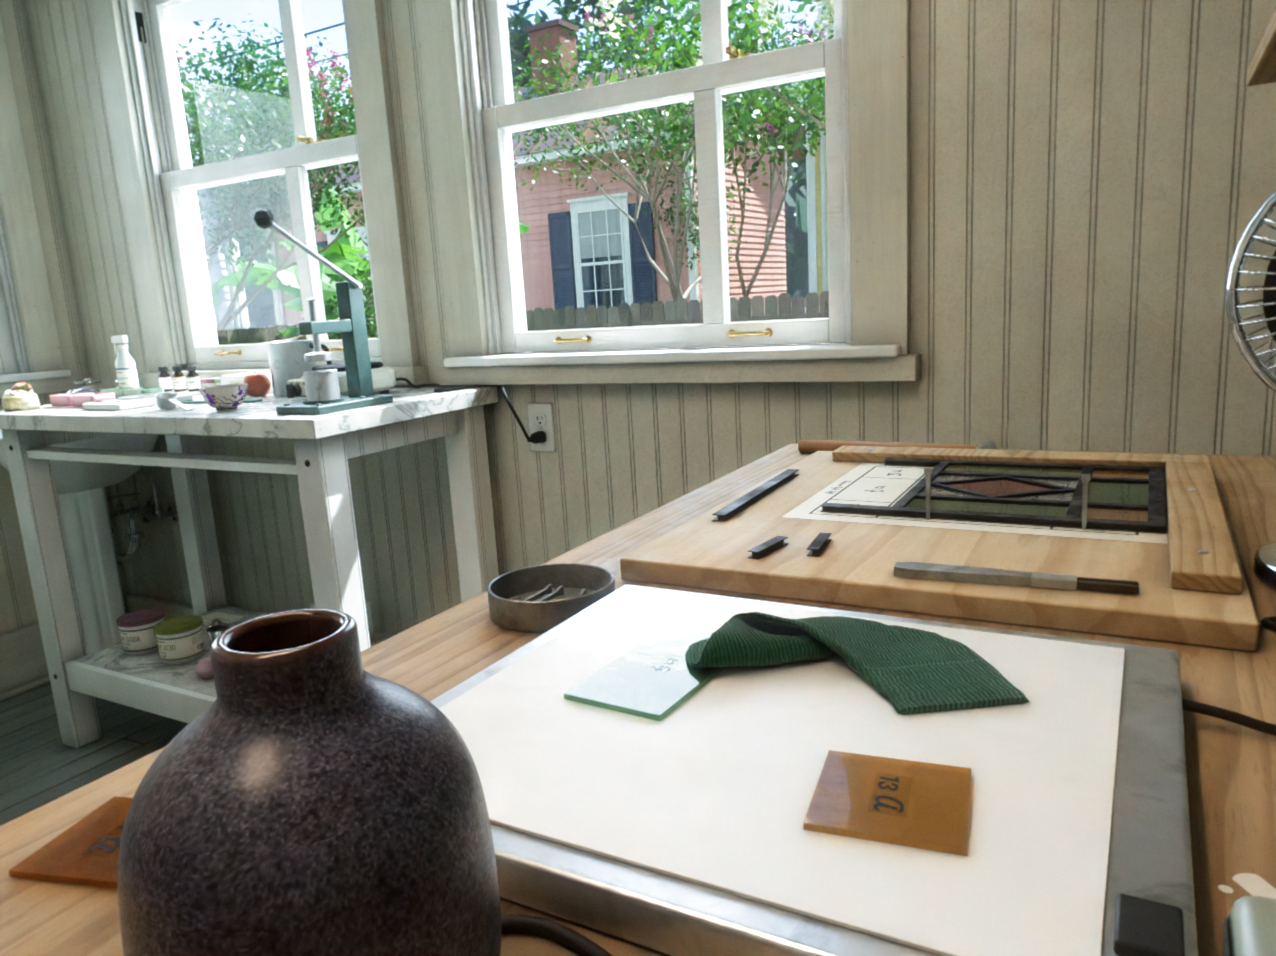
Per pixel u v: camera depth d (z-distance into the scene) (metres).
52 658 2.367
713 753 0.396
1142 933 0.267
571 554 0.805
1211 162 1.388
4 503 2.770
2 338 2.773
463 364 2.114
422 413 1.905
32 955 0.326
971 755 0.381
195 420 1.826
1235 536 0.737
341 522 1.765
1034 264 1.536
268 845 0.211
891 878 0.305
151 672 2.257
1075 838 0.321
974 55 1.519
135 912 0.218
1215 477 0.870
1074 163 1.478
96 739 2.444
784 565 0.674
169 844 0.215
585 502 2.093
